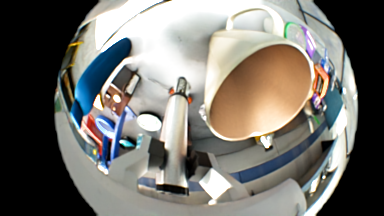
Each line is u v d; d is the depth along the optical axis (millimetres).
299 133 440
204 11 150
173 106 104
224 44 87
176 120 90
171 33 183
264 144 379
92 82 67
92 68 61
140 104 325
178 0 114
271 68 151
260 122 156
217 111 129
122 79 189
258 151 470
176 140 75
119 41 124
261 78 174
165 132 80
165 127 85
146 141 55
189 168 70
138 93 290
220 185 54
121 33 130
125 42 142
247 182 387
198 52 232
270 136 368
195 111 388
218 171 59
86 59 397
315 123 414
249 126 155
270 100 157
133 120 382
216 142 529
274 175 362
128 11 119
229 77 196
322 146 265
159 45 200
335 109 174
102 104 274
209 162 65
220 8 144
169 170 56
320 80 219
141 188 418
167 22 159
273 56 130
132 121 386
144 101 319
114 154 206
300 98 106
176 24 168
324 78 175
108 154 211
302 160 332
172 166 59
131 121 385
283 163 382
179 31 184
